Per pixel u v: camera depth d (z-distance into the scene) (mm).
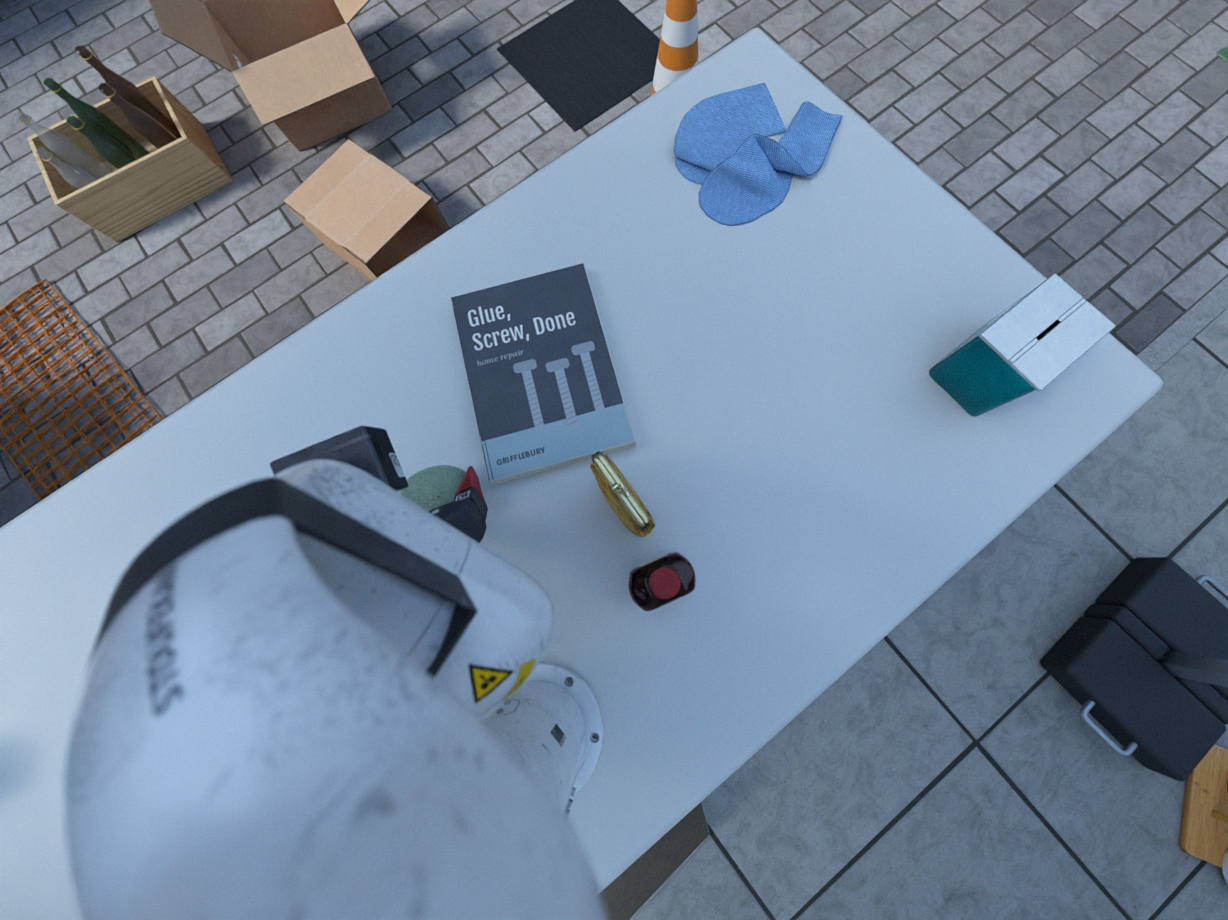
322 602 109
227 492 139
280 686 93
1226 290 1328
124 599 119
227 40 1392
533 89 1569
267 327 1399
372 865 69
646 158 603
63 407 1362
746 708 456
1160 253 1364
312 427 535
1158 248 1367
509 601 212
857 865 1050
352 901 64
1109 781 1071
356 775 82
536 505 507
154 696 94
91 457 1325
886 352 533
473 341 532
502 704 387
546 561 493
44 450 1333
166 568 119
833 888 1041
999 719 1108
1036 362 431
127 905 77
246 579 110
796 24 1596
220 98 1602
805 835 1066
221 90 1608
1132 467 1228
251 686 93
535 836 84
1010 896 1029
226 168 1533
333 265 1438
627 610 479
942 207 573
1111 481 1222
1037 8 1579
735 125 606
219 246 1469
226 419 540
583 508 504
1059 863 1040
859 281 554
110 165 1507
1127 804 1060
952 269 554
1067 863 1039
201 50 1238
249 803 80
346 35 1315
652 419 524
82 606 497
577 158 606
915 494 497
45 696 478
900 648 1147
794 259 564
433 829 76
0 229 1508
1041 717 1104
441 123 1548
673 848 955
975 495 494
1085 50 1532
